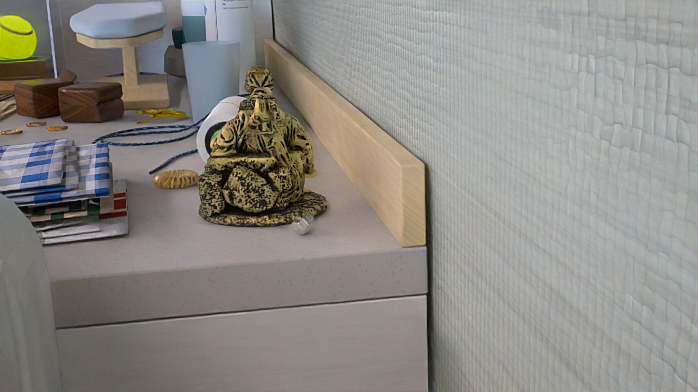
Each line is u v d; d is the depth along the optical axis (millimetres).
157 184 681
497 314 412
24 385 360
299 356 522
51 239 546
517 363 390
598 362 306
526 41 351
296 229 548
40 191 543
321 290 514
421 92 523
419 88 527
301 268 509
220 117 723
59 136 918
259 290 508
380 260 516
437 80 486
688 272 244
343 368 529
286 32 1274
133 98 1092
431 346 545
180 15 1430
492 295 418
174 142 864
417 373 538
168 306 501
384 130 638
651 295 265
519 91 362
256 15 1450
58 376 427
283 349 519
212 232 562
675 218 248
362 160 624
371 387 535
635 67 265
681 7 237
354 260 514
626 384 286
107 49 1423
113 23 890
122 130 924
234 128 579
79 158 642
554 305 342
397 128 595
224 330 510
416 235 516
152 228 575
